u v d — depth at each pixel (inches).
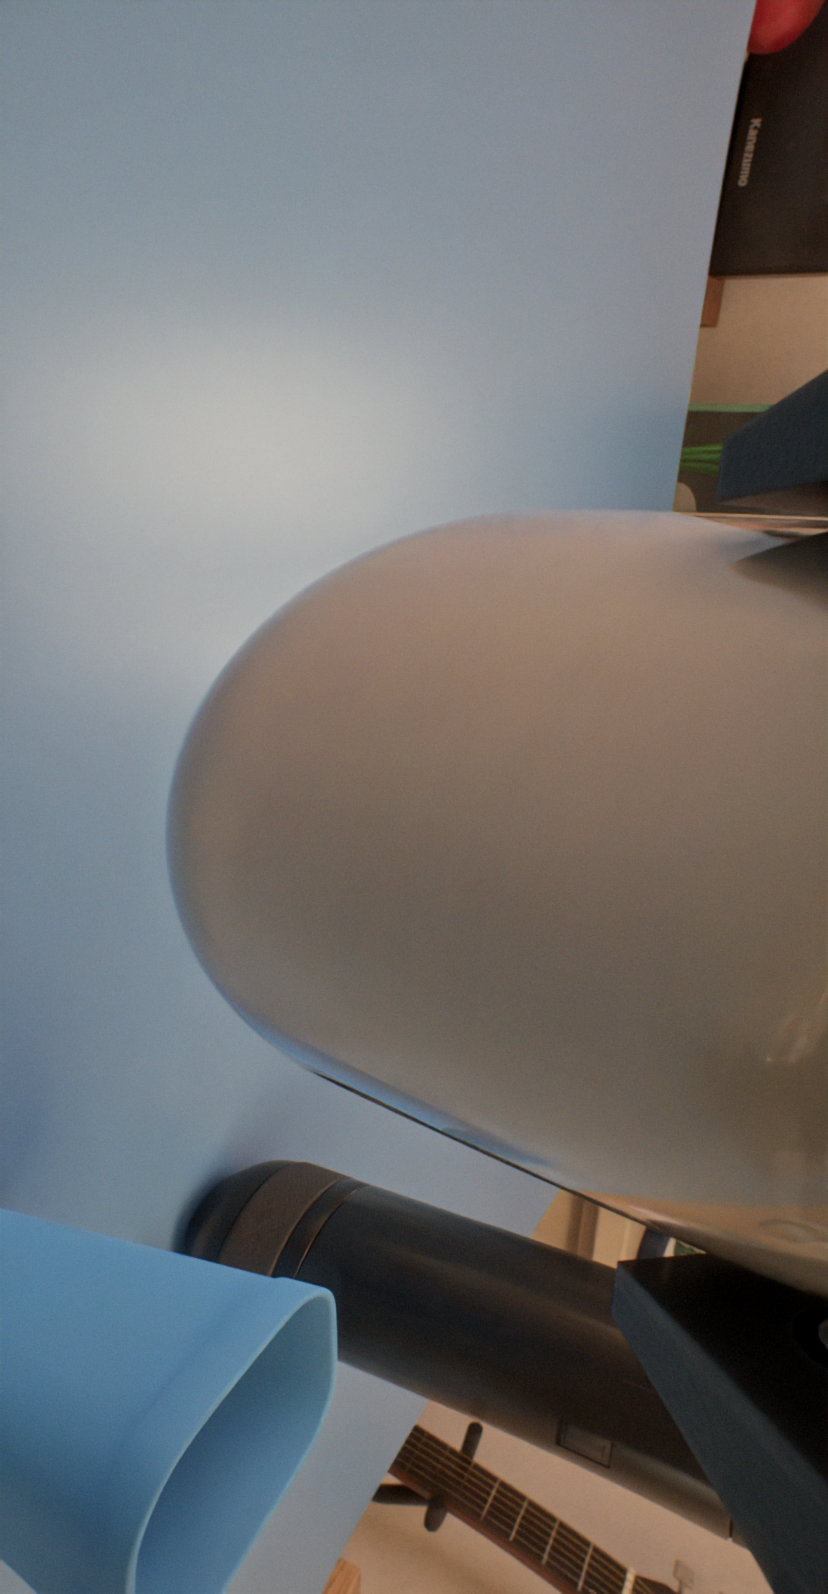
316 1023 3.27
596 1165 2.72
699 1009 2.29
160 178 10.29
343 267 13.02
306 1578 23.60
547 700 2.68
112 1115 13.40
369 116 12.75
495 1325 13.43
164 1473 7.95
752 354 42.35
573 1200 55.38
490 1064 2.75
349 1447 24.03
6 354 9.31
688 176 21.98
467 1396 13.43
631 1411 12.65
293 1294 9.31
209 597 12.39
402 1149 22.28
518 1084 2.72
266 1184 15.31
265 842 3.16
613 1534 52.71
